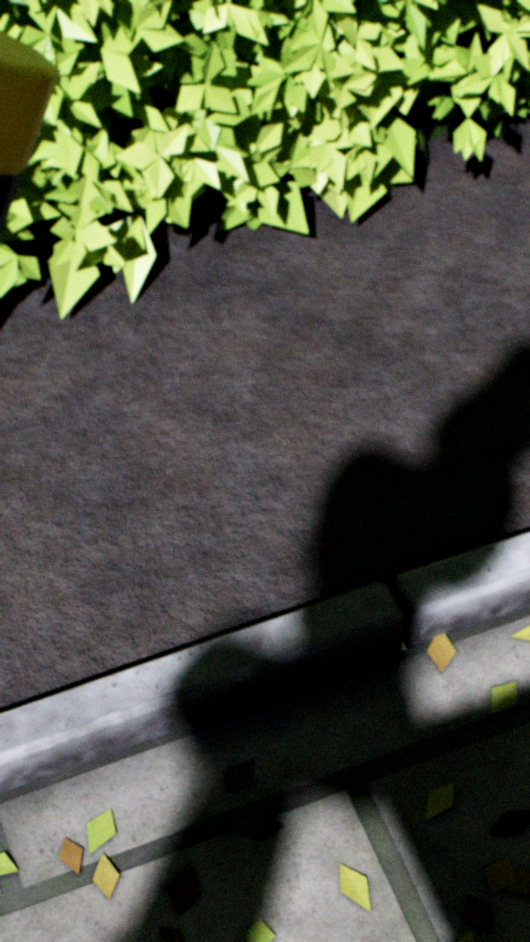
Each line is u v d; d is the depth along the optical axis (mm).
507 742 1148
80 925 1090
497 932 1074
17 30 1072
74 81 1101
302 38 1191
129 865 1113
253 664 1134
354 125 1289
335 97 1204
